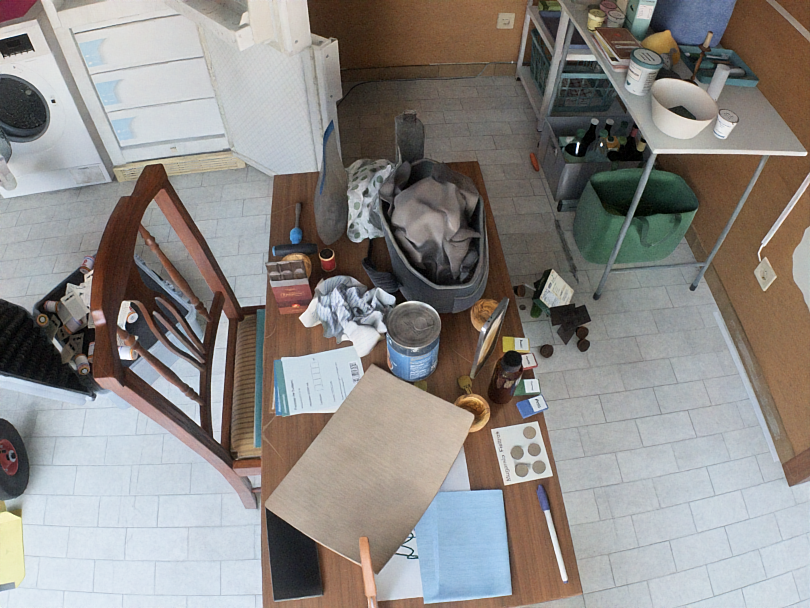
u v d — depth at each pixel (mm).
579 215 1985
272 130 1838
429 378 933
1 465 1349
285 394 908
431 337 850
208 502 1508
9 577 1316
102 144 2142
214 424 1649
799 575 1361
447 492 817
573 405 1708
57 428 1611
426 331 857
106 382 744
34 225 2123
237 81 1755
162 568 1388
